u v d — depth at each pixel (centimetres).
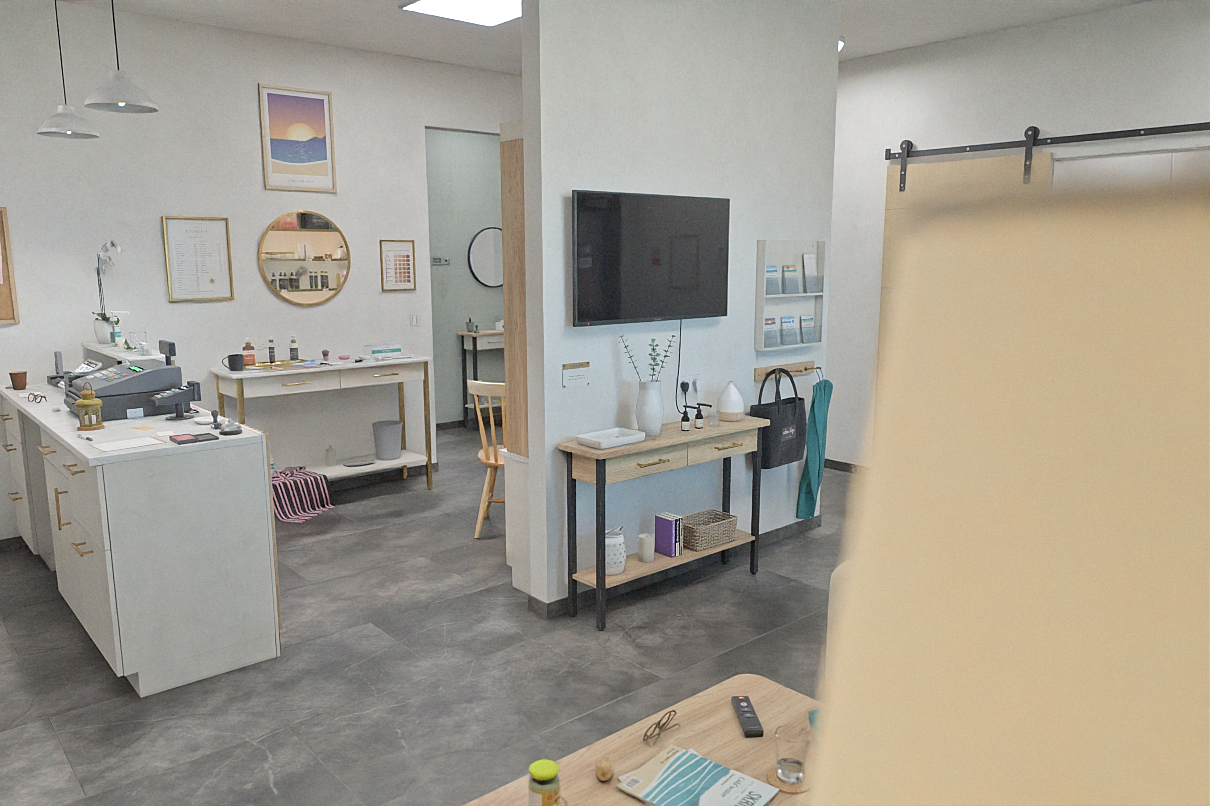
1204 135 450.6
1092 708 13.0
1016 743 14.2
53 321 473.7
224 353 534.5
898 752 17.3
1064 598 13.5
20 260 460.5
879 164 591.7
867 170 599.0
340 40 542.5
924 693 16.6
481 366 815.5
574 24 352.4
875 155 593.2
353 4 464.7
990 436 15.3
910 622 17.3
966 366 16.1
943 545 16.3
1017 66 517.4
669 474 423.0
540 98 346.4
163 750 282.0
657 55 383.6
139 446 312.0
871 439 21.6
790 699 228.0
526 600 403.4
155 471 308.9
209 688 322.3
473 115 626.1
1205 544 11.7
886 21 502.0
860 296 614.2
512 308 394.2
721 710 222.6
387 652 351.0
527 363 373.3
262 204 537.9
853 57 593.8
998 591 14.8
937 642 16.3
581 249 361.6
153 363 387.4
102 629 321.4
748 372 452.2
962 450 16.0
